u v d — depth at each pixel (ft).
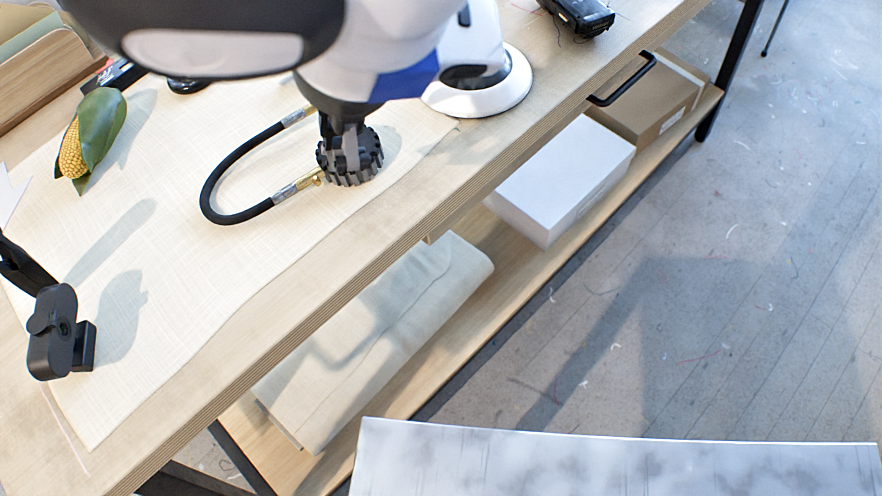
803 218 5.249
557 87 2.196
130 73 2.361
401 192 1.956
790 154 5.698
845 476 1.336
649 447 1.433
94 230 1.955
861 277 4.851
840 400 4.255
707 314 4.778
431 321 3.839
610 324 4.794
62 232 1.962
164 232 1.927
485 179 2.067
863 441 4.052
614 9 2.465
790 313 4.719
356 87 0.976
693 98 4.864
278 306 1.743
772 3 7.192
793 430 4.167
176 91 2.302
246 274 1.812
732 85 6.304
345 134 1.286
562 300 4.947
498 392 4.537
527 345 4.742
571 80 2.215
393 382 3.823
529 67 2.229
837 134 5.826
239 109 2.244
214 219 1.897
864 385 4.301
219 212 1.959
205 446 4.401
